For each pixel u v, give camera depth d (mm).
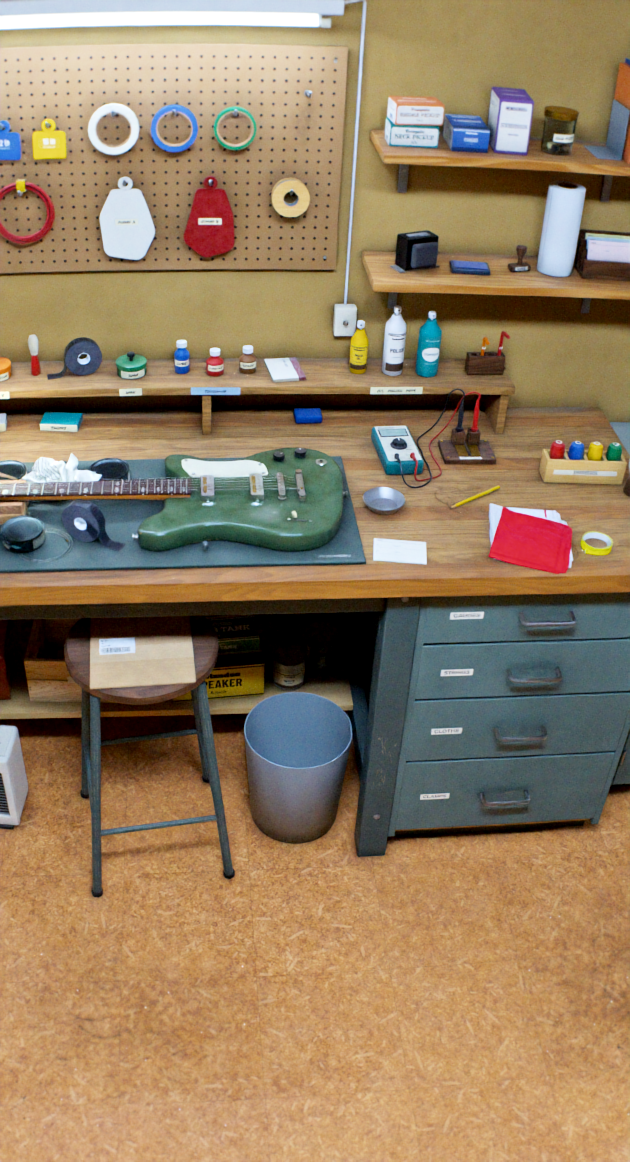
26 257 2345
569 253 2334
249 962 2453
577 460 2404
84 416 2583
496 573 2155
